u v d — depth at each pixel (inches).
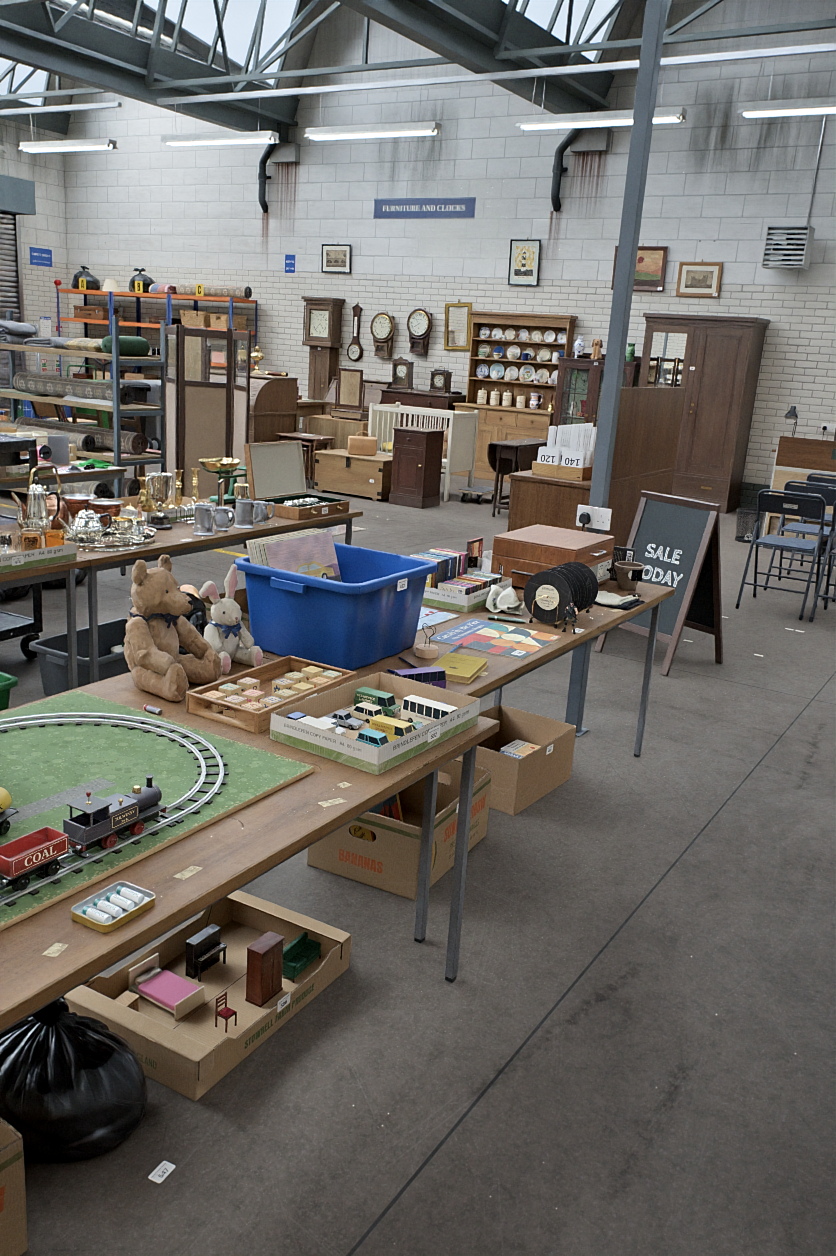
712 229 445.95
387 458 418.86
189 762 84.64
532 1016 102.03
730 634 249.29
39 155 622.49
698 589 221.67
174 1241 74.71
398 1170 82.22
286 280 567.70
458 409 506.95
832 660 232.92
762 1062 97.77
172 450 321.80
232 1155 82.64
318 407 469.87
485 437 502.29
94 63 440.48
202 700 95.55
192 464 317.31
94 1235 74.81
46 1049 81.71
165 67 466.57
